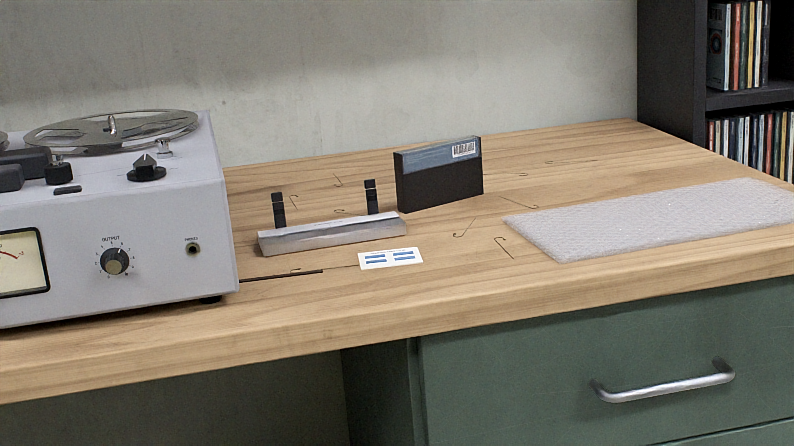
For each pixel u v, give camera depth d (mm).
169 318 823
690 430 948
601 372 906
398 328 817
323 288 864
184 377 1431
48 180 819
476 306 828
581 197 1072
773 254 882
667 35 1329
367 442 1274
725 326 922
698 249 887
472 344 866
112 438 1432
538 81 1423
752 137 1338
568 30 1411
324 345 806
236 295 863
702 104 1289
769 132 1341
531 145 1325
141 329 805
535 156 1265
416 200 1065
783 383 958
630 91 1461
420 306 816
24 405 1388
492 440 900
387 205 1099
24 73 1260
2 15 1234
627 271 852
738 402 952
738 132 1330
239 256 966
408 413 914
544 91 1430
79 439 1421
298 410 1488
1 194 805
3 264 786
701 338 920
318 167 1296
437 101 1397
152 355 775
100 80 1284
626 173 1153
